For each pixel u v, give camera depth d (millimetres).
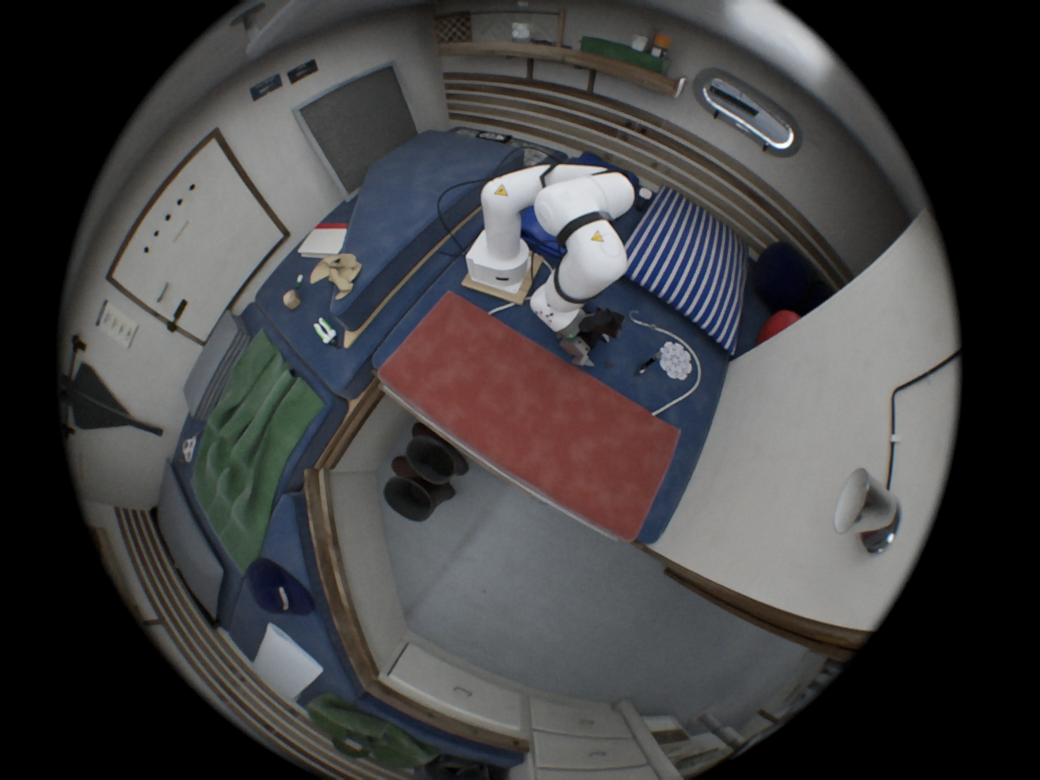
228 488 476
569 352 621
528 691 654
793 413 324
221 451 512
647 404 617
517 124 952
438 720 335
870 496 62
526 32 422
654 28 295
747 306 722
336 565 564
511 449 582
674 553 433
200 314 553
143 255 230
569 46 491
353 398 693
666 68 385
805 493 214
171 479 424
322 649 366
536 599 891
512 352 658
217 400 601
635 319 692
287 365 634
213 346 571
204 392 535
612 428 599
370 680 397
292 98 412
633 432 595
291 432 577
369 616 619
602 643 788
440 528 998
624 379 638
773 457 329
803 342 356
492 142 819
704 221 710
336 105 576
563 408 615
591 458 577
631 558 941
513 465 571
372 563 796
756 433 411
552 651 785
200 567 314
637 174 883
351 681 337
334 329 683
